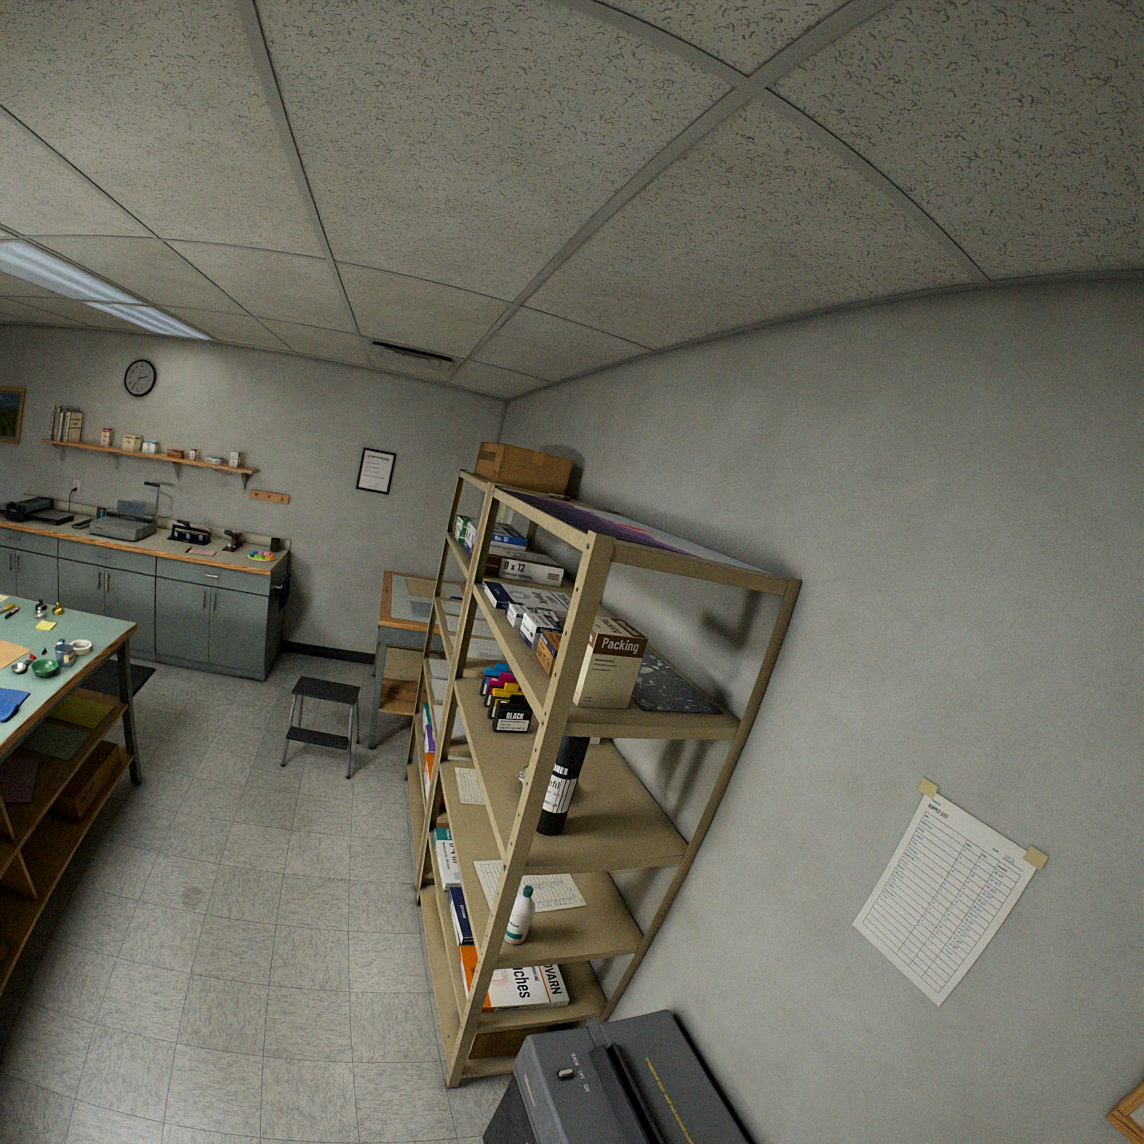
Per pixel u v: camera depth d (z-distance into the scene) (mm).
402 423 3864
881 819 686
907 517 745
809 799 839
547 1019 1170
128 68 342
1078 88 172
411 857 2273
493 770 1270
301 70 441
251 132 592
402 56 428
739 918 915
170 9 257
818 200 579
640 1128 634
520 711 1475
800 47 307
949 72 253
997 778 521
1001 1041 358
